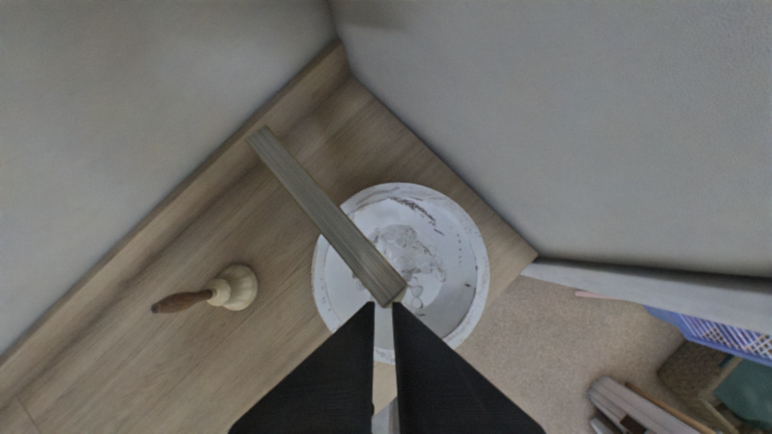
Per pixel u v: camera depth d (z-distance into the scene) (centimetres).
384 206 40.6
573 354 123.2
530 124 23.4
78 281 38.9
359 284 42.8
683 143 15.0
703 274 20.3
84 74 22.5
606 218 24.7
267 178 47.1
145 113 28.7
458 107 30.1
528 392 122.7
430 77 29.9
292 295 44.6
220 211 47.0
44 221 29.2
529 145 25.5
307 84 41.5
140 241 40.5
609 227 25.3
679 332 121.2
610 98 16.3
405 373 7.0
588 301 125.2
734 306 18.7
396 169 45.8
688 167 15.7
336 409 5.6
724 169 14.3
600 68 15.5
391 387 42.1
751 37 10.2
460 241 39.2
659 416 93.4
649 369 120.4
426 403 5.9
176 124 32.3
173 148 34.5
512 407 5.8
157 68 26.3
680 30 11.7
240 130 39.7
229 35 29.0
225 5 26.5
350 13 32.9
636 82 14.6
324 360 7.3
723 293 18.6
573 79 17.3
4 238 27.4
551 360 123.5
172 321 45.5
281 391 6.1
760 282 16.9
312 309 44.2
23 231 28.3
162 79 27.4
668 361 118.8
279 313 44.4
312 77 41.2
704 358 108.3
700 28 11.2
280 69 37.6
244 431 5.1
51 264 33.9
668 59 12.8
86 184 29.6
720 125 13.1
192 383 44.1
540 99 20.5
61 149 25.4
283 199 46.5
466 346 126.6
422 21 24.2
